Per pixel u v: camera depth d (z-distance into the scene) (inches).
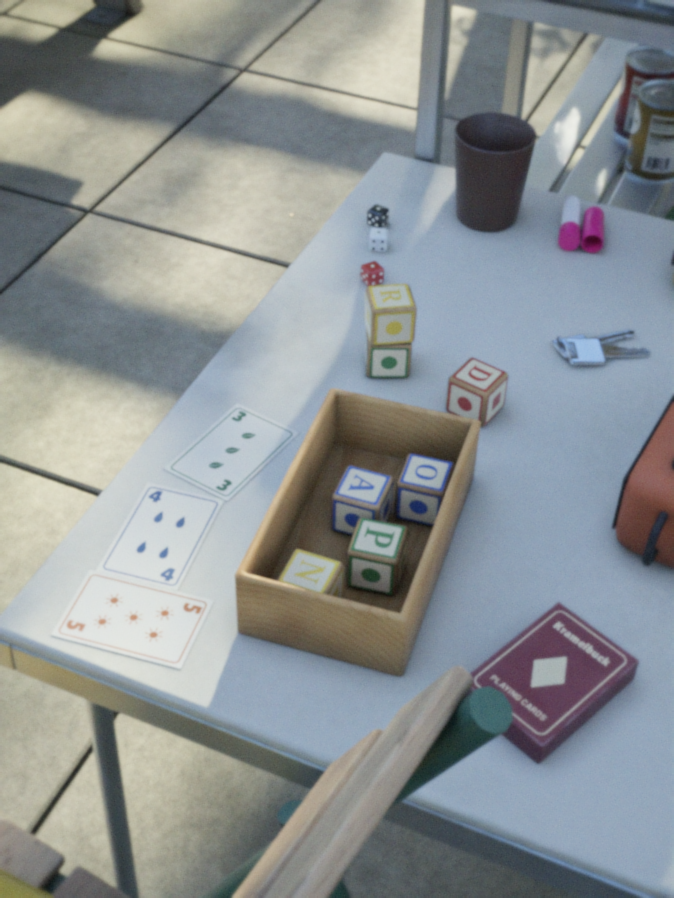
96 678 31.53
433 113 47.78
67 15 112.00
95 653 31.48
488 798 28.72
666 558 33.34
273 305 42.07
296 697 30.64
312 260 44.01
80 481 69.56
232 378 39.30
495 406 37.86
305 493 34.78
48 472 70.09
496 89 103.54
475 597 33.04
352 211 46.32
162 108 100.09
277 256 85.59
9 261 84.60
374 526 32.69
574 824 28.28
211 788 55.80
